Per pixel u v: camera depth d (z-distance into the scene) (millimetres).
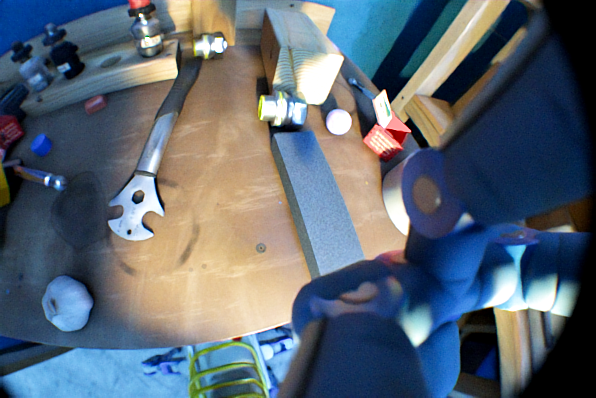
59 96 188
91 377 476
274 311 145
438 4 336
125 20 276
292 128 237
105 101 215
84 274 126
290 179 177
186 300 138
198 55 281
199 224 171
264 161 213
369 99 318
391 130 261
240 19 371
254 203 189
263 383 420
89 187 165
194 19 264
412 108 376
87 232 144
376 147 243
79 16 220
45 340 80
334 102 288
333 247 153
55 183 127
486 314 379
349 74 352
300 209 165
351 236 160
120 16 262
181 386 592
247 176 201
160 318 126
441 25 414
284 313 145
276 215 187
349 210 201
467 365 275
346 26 446
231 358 524
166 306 132
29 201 137
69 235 137
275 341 602
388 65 614
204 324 131
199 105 240
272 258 167
